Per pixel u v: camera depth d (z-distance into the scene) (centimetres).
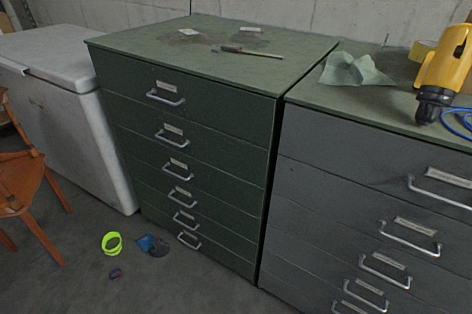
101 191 147.5
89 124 109.8
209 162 86.7
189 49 82.4
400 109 55.2
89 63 110.8
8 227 143.9
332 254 79.3
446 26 83.6
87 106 104.4
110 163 123.7
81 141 123.9
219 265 131.0
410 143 50.2
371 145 54.5
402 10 87.1
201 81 69.4
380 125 51.0
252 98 63.8
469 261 57.0
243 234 99.9
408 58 83.2
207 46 85.6
